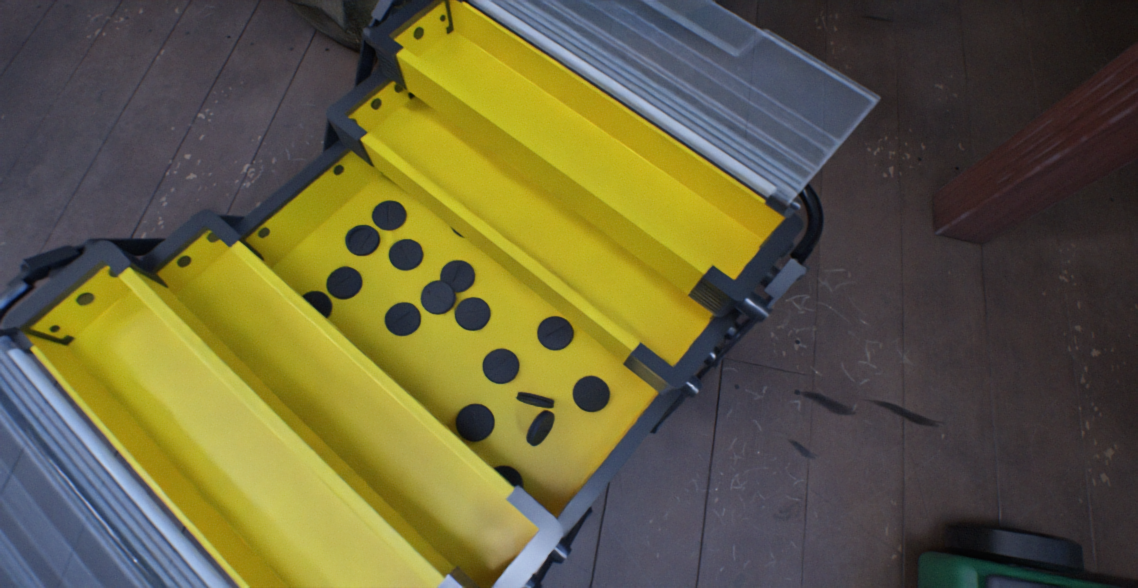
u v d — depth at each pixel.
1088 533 0.525
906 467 0.545
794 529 0.524
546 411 0.529
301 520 0.392
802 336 0.591
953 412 0.565
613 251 0.529
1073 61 0.737
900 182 0.662
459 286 0.594
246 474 0.403
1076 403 0.570
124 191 0.640
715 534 0.521
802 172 0.663
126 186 0.642
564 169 0.443
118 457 0.536
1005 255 0.630
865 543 0.520
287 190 0.551
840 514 0.529
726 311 0.432
